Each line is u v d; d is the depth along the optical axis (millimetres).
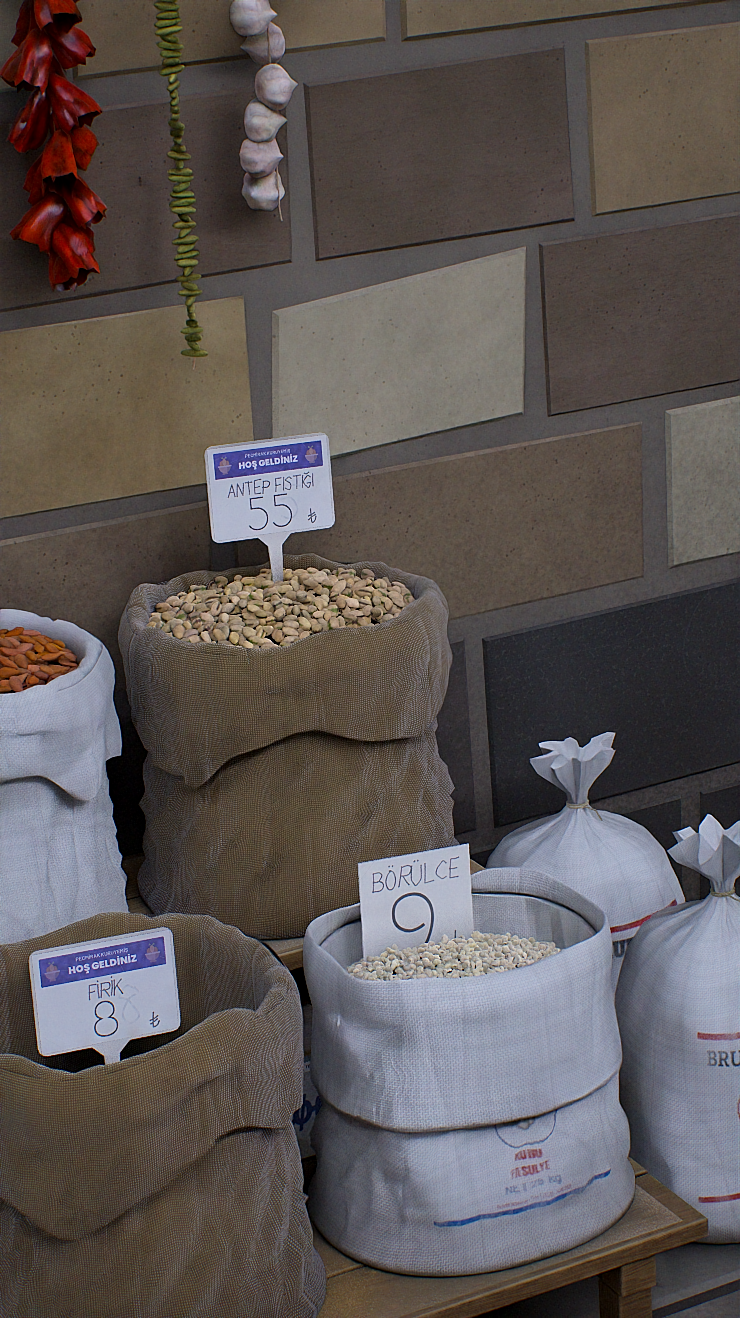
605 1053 2933
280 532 3235
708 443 3650
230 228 3258
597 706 3678
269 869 3121
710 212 3564
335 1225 2972
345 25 3257
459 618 3548
